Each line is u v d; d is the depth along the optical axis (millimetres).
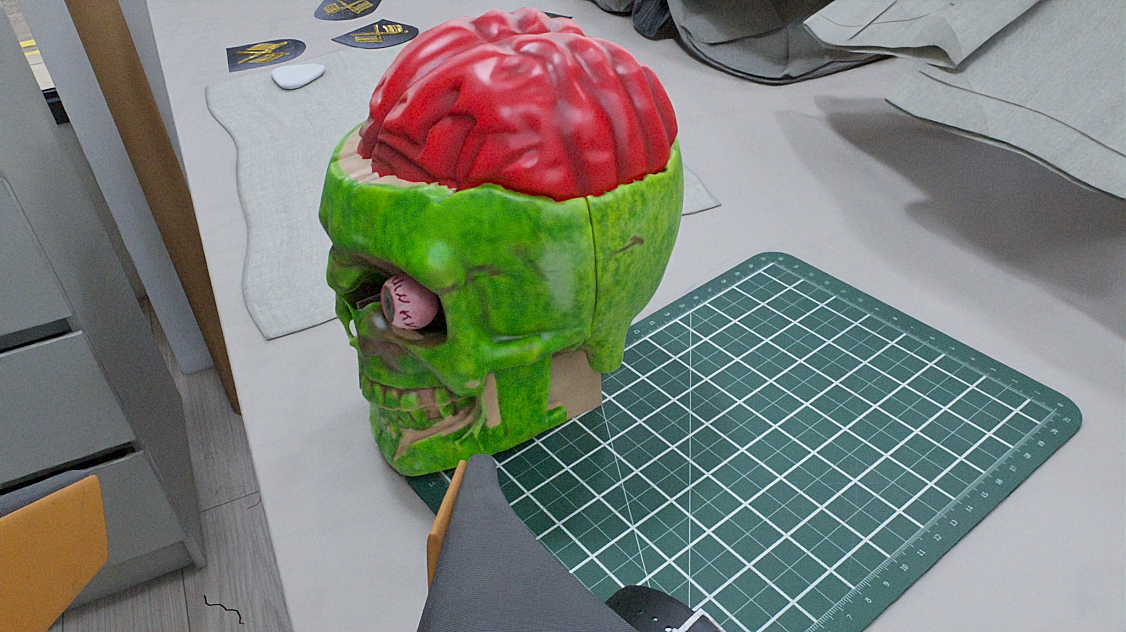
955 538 404
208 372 1848
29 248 1040
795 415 473
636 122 362
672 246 406
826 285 562
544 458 461
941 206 630
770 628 374
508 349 381
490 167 341
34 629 95
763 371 502
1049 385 481
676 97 807
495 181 347
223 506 1551
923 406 471
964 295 548
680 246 613
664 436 467
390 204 348
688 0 889
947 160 682
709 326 537
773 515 421
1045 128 502
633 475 447
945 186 652
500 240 351
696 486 439
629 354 522
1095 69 494
